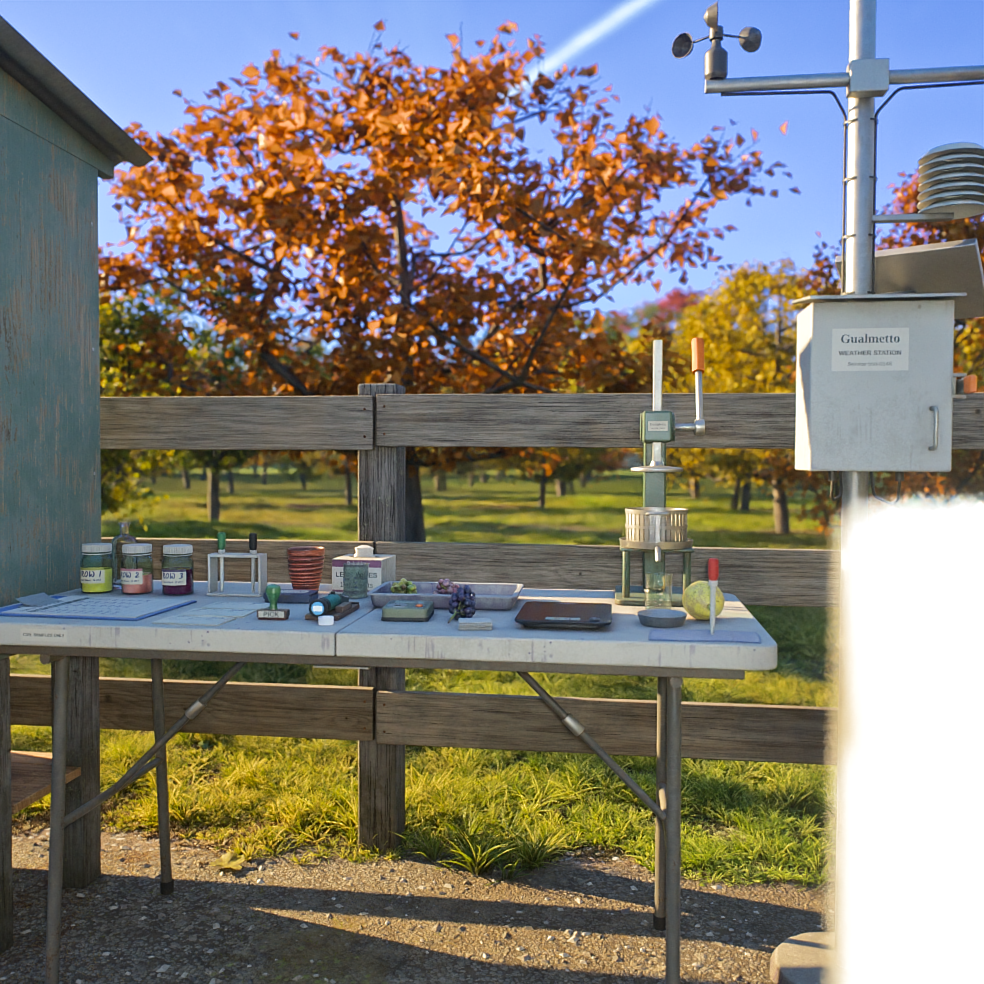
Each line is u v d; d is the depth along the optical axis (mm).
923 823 156
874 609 174
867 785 177
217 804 2689
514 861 2396
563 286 7536
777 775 2925
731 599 1991
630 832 2567
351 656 1598
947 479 7383
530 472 8256
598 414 2308
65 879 2245
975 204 1776
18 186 1967
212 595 2011
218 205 6116
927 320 1637
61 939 2004
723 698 3977
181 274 6811
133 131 6489
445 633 1592
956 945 148
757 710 2278
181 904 2164
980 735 143
